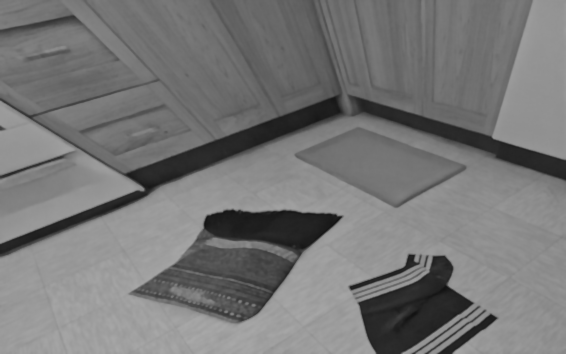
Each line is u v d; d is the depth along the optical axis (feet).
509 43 1.812
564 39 1.574
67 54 1.948
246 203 2.750
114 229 2.682
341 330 1.815
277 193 2.807
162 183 3.117
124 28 2.006
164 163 2.981
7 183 2.144
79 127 2.255
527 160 2.616
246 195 2.833
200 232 2.503
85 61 2.021
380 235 2.315
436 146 3.083
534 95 1.931
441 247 2.175
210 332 1.893
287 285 2.081
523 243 2.127
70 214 2.603
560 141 2.082
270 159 3.229
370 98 3.183
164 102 2.461
